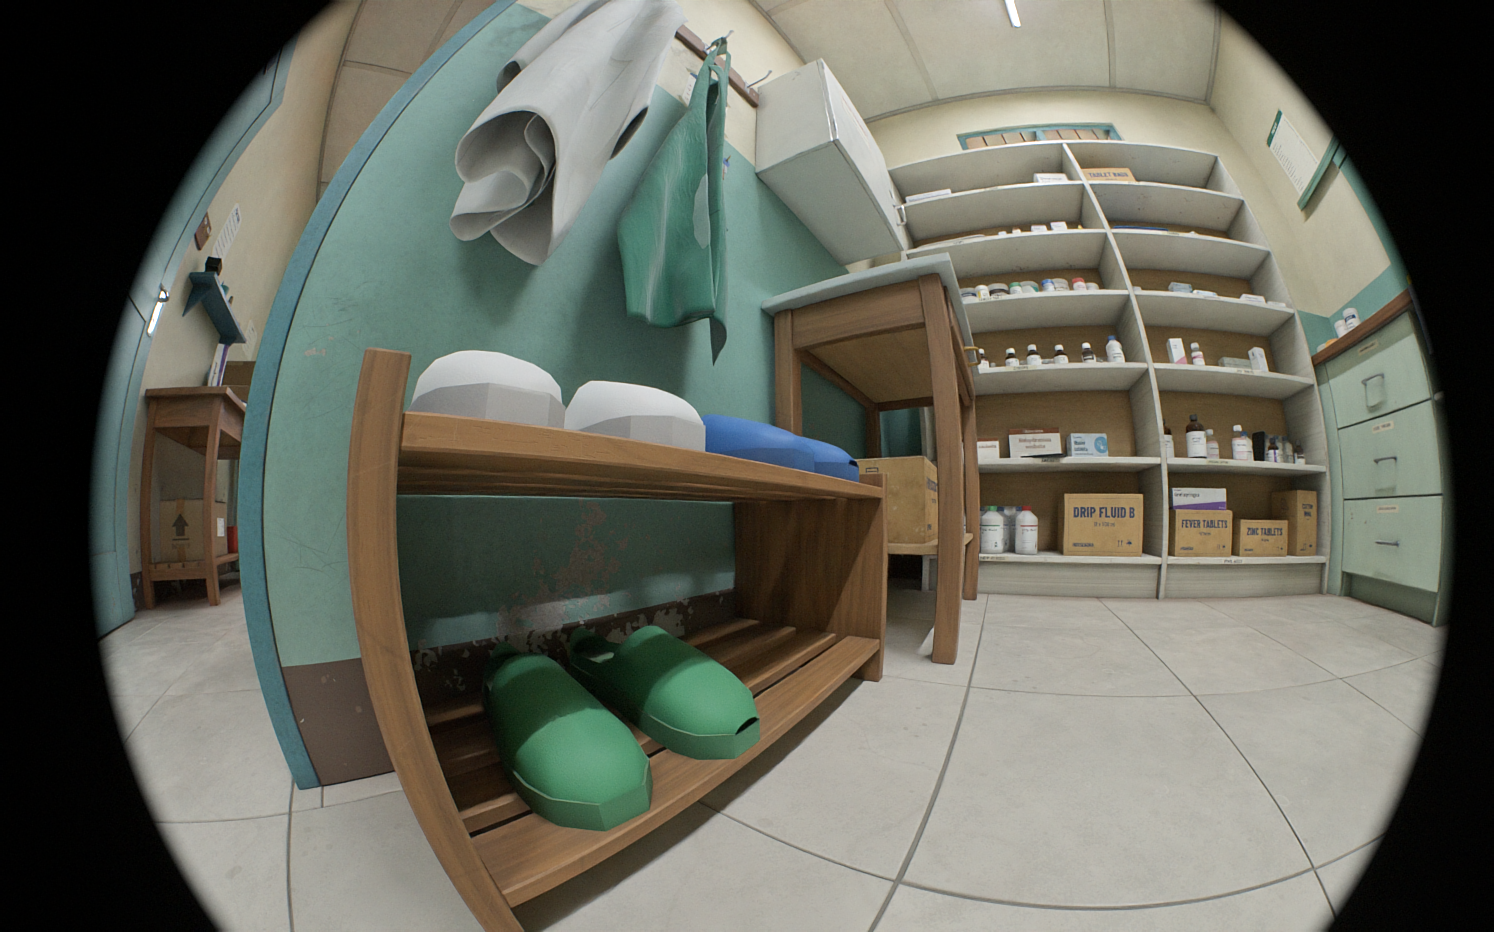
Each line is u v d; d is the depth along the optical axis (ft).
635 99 1.004
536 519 1.382
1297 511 1.551
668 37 0.889
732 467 0.914
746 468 0.960
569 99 0.586
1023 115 3.301
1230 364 2.257
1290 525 1.692
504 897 0.357
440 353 0.977
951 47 2.655
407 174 0.606
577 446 0.574
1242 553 2.146
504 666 0.825
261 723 0.486
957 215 4.087
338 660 0.671
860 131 2.721
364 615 0.289
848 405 4.095
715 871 0.726
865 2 2.048
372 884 0.302
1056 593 3.545
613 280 1.595
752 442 1.262
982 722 1.390
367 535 0.298
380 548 0.313
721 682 1.047
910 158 4.707
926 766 1.151
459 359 0.493
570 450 0.563
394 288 0.756
